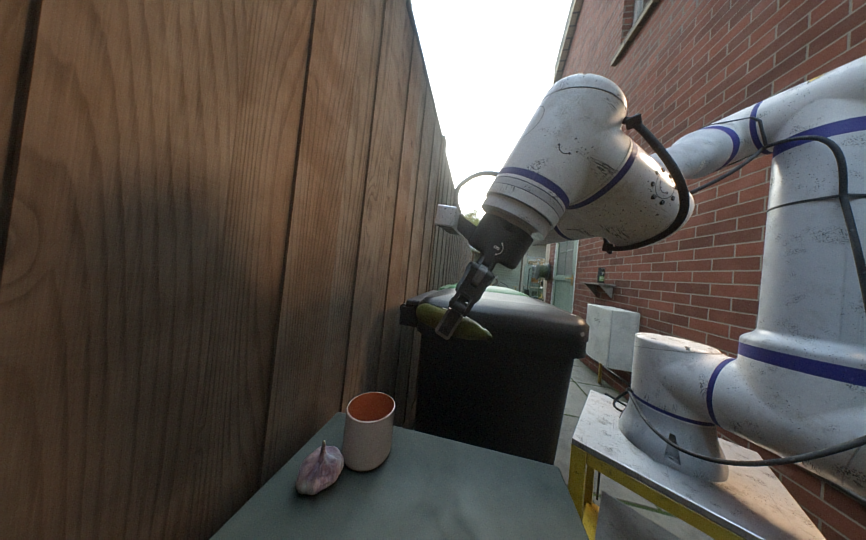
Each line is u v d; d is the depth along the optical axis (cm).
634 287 188.4
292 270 34.2
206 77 21.8
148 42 18.0
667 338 59.7
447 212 25.9
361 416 38.8
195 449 24.4
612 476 50.6
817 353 35.4
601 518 64.7
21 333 14.1
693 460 48.5
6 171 13.4
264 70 27.8
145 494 20.4
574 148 22.5
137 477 19.8
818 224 37.7
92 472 17.3
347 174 46.4
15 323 13.8
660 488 45.2
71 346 15.9
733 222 119.1
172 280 20.8
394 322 81.6
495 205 25.3
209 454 25.8
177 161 20.4
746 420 41.0
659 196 24.9
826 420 34.0
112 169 16.9
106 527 18.3
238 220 26.5
